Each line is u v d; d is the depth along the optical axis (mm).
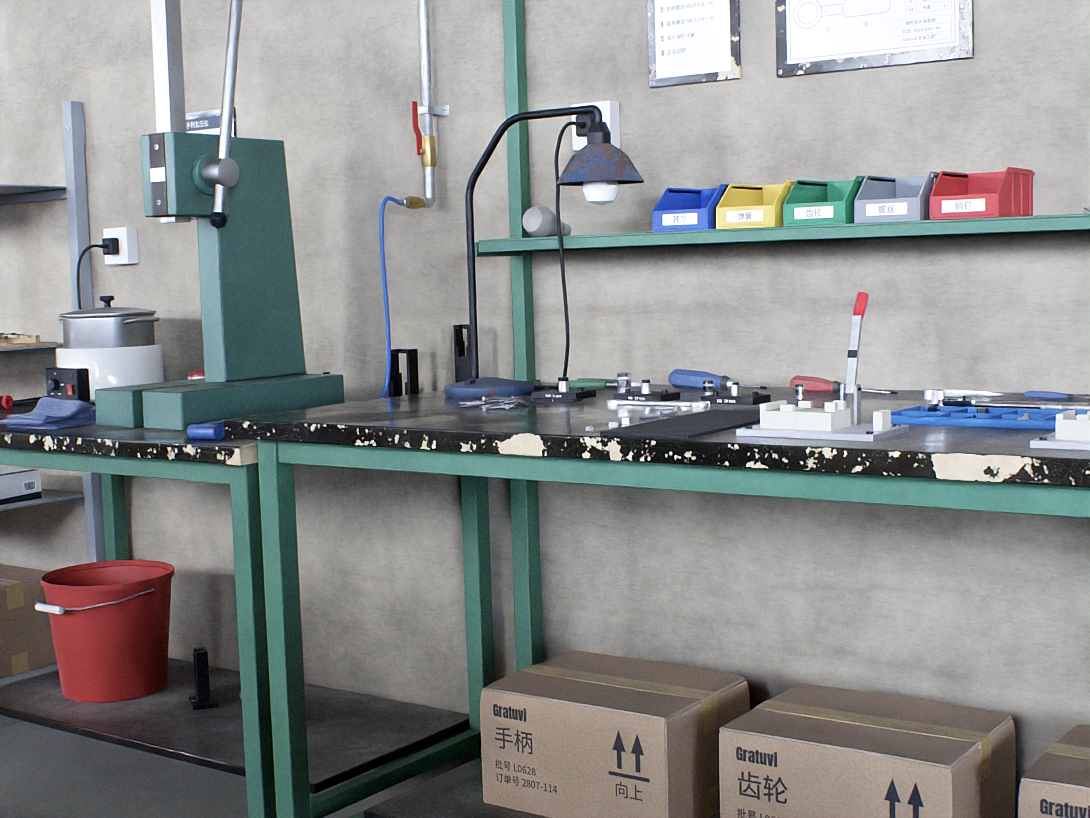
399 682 3142
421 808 2474
